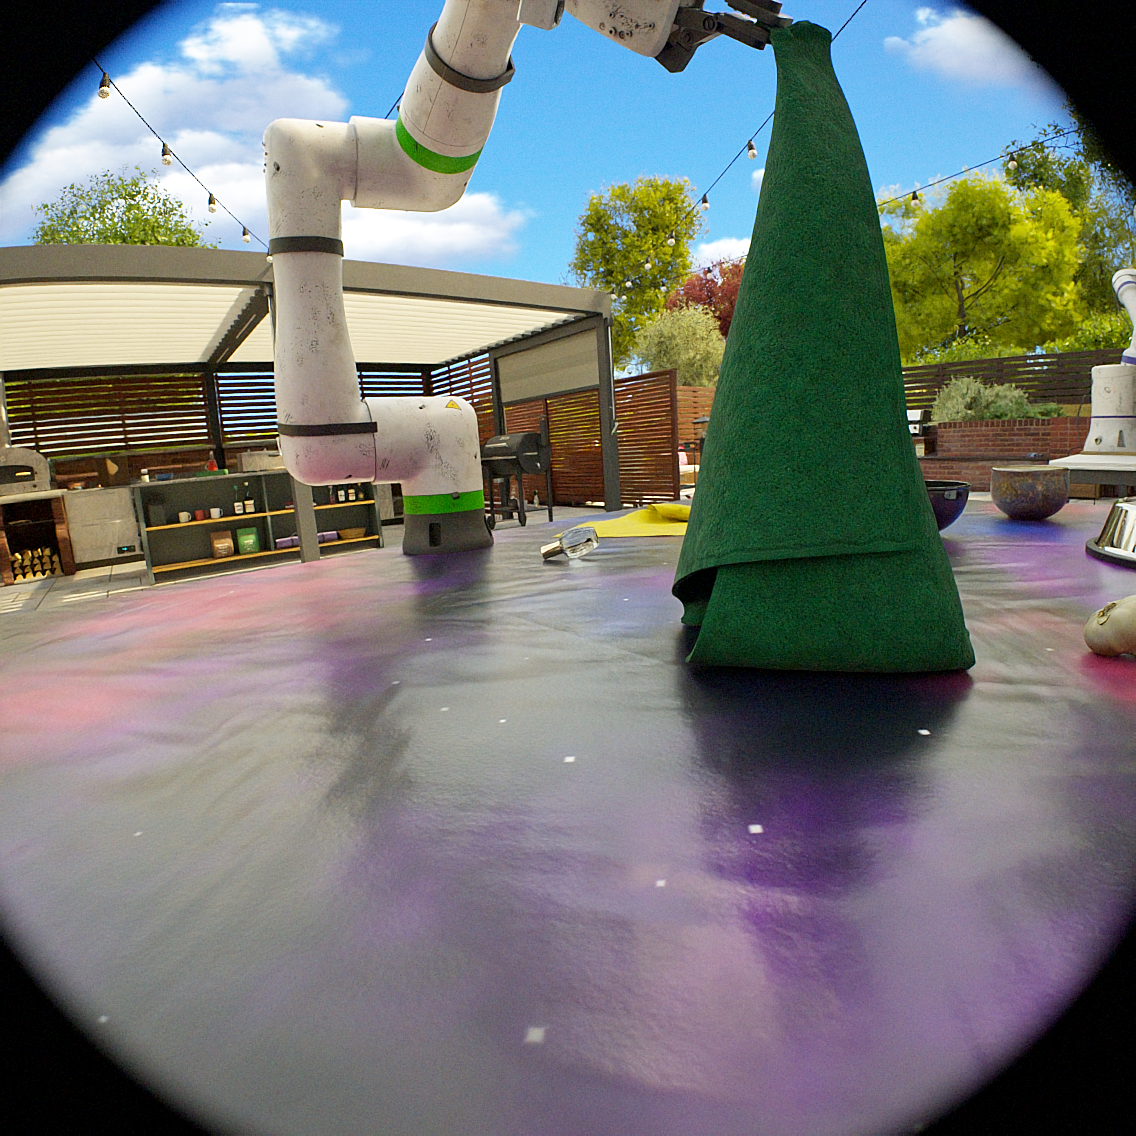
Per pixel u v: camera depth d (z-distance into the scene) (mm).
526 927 187
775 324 354
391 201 815
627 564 763
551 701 362
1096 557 608
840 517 343
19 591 5212
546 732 323
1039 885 175
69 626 619
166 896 201
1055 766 242
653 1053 139
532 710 352
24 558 5697
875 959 160
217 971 168
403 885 209
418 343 7183
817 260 339
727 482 376
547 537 1048
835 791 248
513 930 186
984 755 260
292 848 232
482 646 475
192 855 227
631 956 172
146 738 336
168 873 215
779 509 354
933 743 277
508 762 294
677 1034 144
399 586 723
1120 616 332
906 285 25734
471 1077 135
